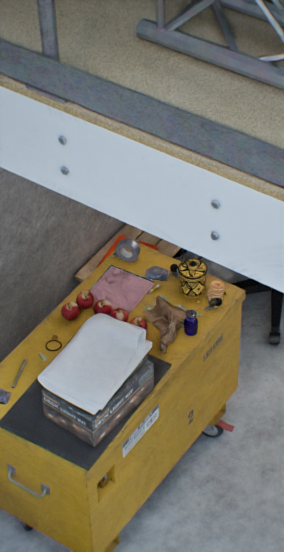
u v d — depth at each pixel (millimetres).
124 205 3120
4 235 5289
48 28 2925
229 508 5475
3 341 5632
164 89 3058
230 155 2803
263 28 3239
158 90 3055
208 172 2865
